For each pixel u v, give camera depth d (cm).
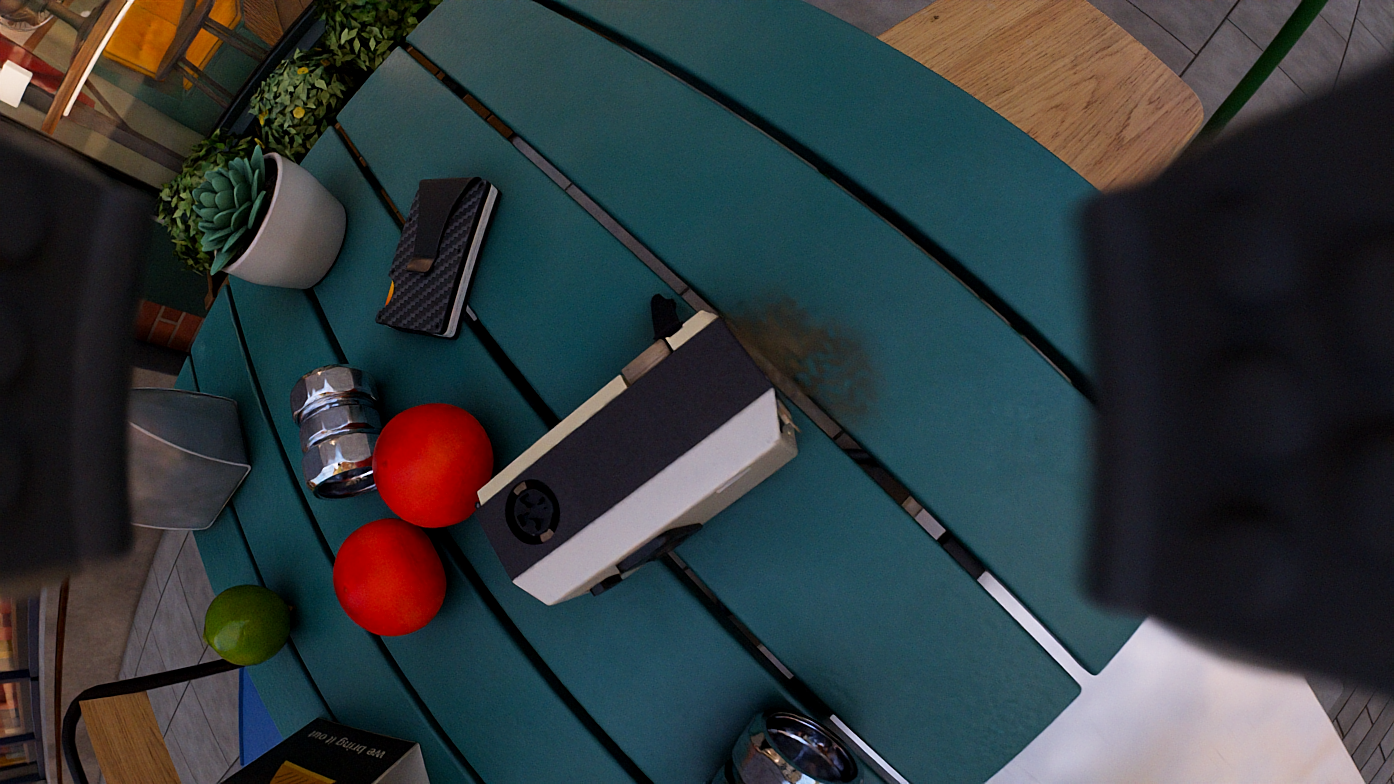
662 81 25.5
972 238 20.5
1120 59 44.8
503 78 28.6
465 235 24.8
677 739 19.8
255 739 74.8
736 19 25.3
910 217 21.3
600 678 21.0
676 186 24.1
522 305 25.0
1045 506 18.1
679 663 20.4
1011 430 18.9
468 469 20.7
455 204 25.4
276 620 23.5
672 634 20.7
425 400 25.5
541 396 23.9
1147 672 22.7
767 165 23.2
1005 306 20.1
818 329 21.4
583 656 21.3
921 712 17.8
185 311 106.8
